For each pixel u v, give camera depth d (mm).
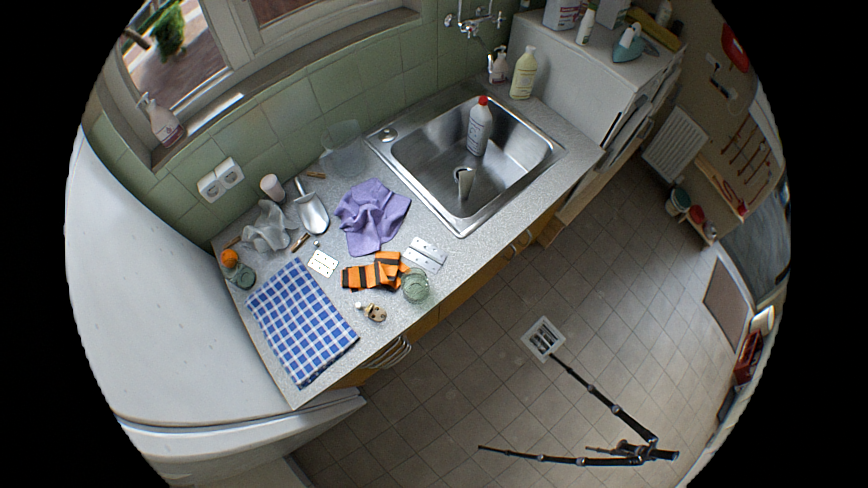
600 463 585
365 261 799
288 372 658
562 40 849
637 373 1389
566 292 1648
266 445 469
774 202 1933
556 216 1493
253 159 773
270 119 720
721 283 1572
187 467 236
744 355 1205
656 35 929
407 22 769
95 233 277
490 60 798
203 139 604
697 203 1748
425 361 1507
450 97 1082
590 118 979
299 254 811
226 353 572
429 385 1449
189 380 375
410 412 1384
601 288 1647
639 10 1032
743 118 986
